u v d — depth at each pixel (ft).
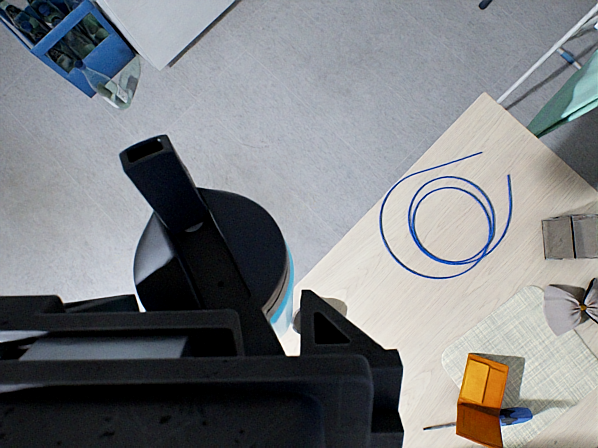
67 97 4.917
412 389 2.078
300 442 0.213
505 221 2.167
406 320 2.119
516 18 4.901
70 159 4.824
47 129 4.876
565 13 4.895
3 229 4.744
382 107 4.807
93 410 0.236
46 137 4.864
